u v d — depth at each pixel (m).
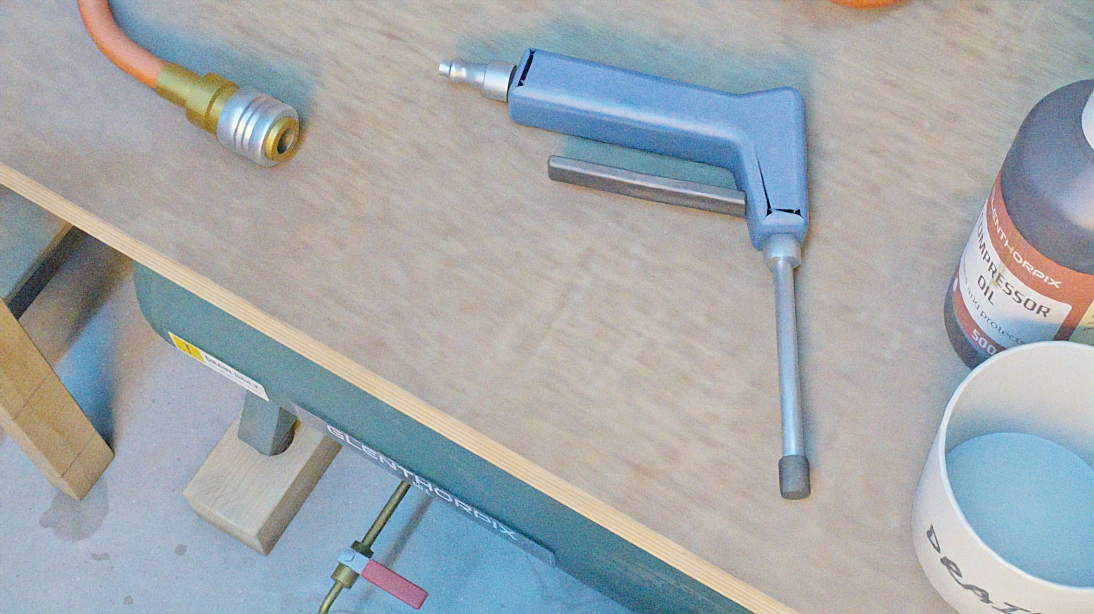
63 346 1.731
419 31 0.750
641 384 0.668
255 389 1.383
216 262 0.697
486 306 0.685
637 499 0.645
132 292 1.759
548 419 0.662
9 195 1.556
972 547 0.562
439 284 0.690
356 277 0.693
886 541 0.636
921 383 0.666
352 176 0.715
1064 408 0.626
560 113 0.703
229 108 0.698
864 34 0.745
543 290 0.688
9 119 0.732
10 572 1.619
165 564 1.620
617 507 0.644
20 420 1.465
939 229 0.699
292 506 1.618
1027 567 0.627
